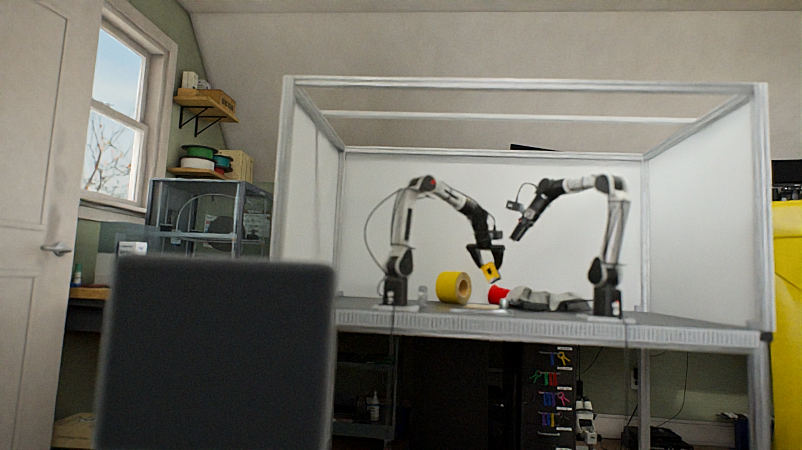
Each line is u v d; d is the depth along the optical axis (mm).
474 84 1616
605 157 2434
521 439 2691
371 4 2838
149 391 878
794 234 1836
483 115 2007
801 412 1793
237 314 899
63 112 1868
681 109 3094
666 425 3287
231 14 3012
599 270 1560
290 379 890
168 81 2815
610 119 1967
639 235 2409
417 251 2481
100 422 870
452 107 3235
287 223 1752
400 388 3093
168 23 2823
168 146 2867
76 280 2071
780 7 2675
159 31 2714
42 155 1791
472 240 2467
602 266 1554
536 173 2480
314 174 2084
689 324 1594
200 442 873
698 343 1453
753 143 1547
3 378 1672
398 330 1556
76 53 1917
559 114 3192
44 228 1799
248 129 3485
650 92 1590
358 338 3551
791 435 1801
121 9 2404
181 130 2996
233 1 2876
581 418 2879
